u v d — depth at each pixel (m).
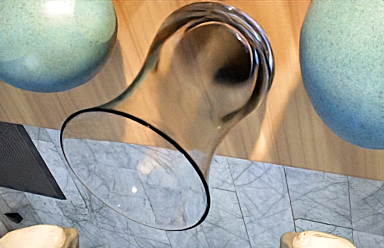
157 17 0.259
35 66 0.230
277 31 0.234
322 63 0.168
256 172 1.590
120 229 2.197
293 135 0.272
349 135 0.185
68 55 0.229
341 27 0.159
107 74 0.302
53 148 1.998
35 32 0.223
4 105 0.371
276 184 1.587
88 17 0.228
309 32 0.172
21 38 0.224
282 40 0.236
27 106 0.360
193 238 1.996
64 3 0.224
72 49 0.228
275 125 0.273
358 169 0.268
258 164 1.562
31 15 0.222
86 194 2.125
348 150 0.263
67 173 2.078
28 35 0.223
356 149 0.260
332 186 1.490
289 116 0.264
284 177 1.551
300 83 0.248
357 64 0.158
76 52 0.230
